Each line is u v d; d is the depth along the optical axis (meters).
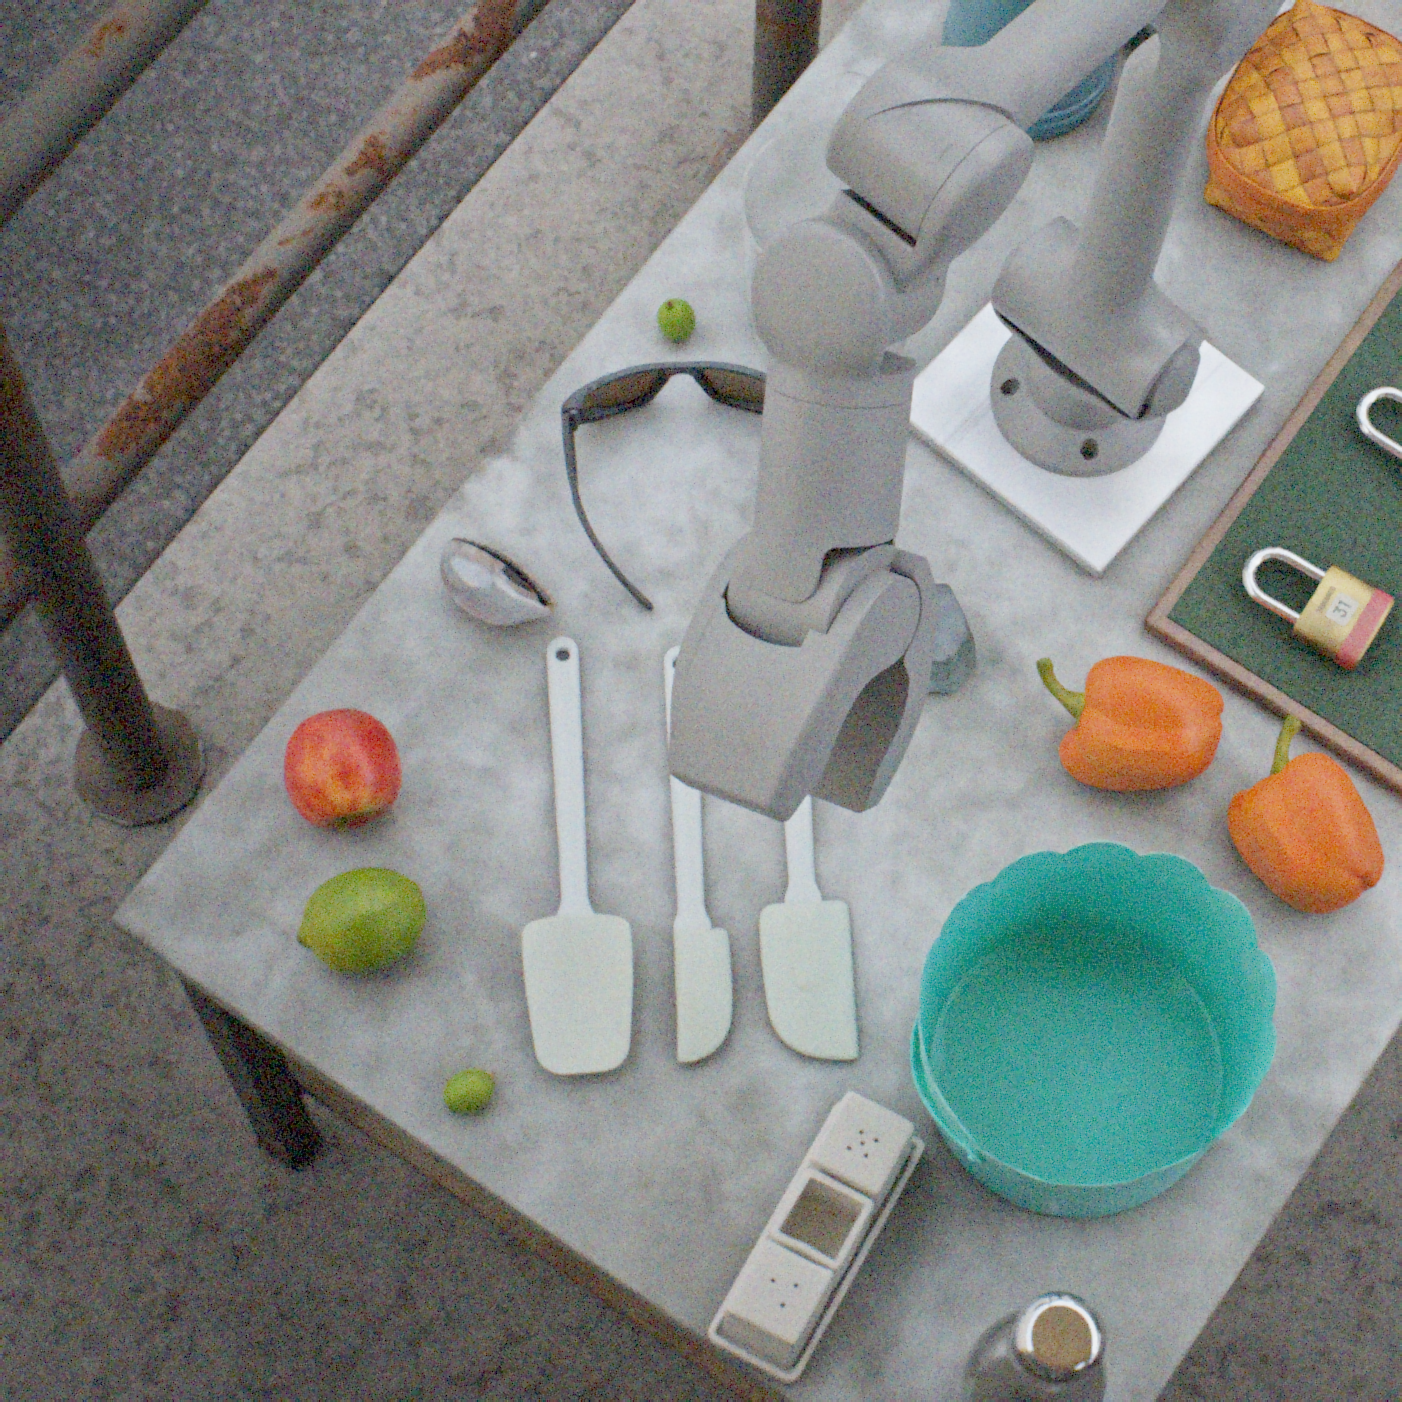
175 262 2.673
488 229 2.713
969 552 2.042
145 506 2.589
